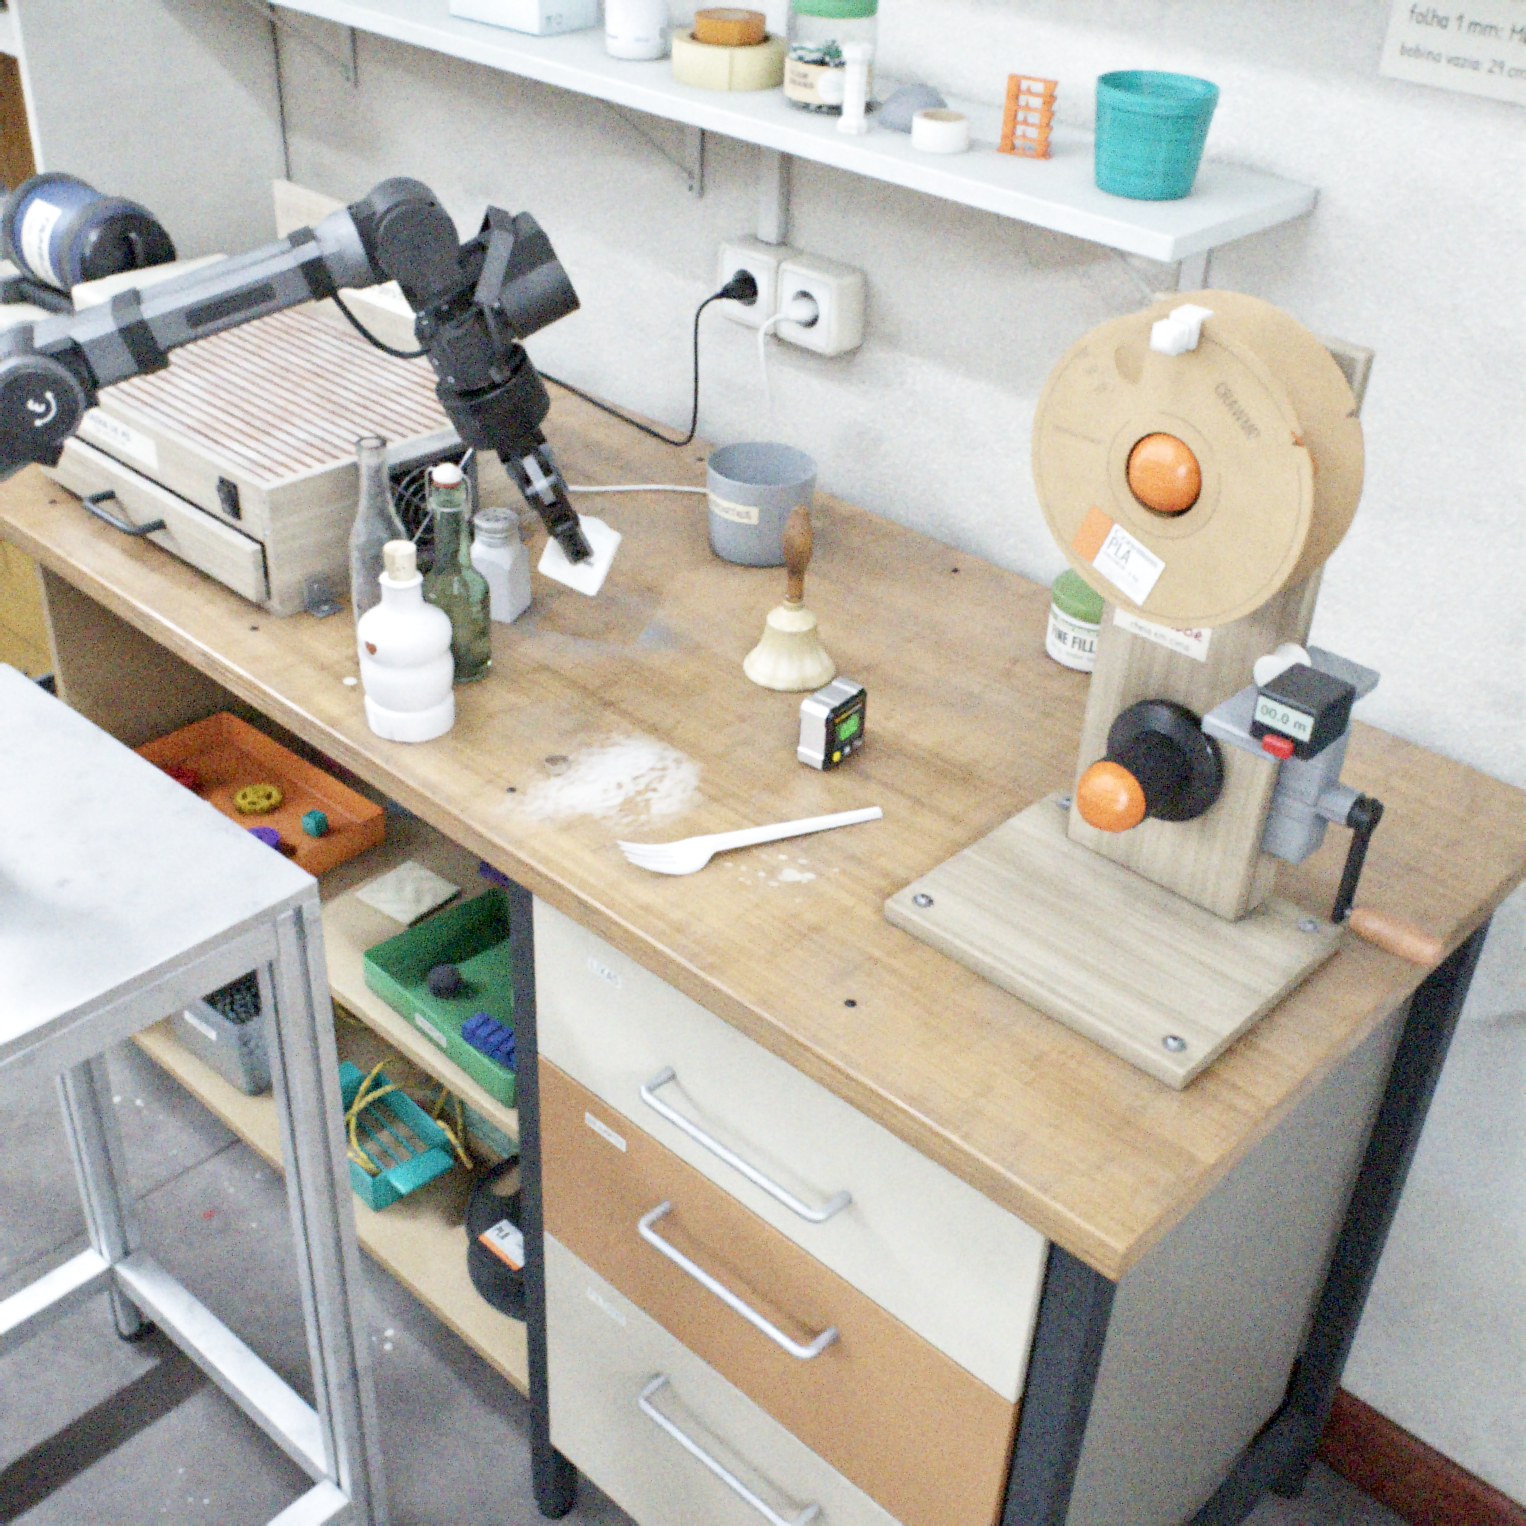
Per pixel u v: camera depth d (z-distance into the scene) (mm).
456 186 2244
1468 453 1480
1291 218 1509
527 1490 1942
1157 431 1113
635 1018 1416
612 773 1485
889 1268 1306
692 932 1316
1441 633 1556
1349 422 1092
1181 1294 1460
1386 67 1406
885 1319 1334
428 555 1749
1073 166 1498
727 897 1353
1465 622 1537
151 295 1230
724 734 1544
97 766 1514
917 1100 1180
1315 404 1103
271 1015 1456
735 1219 1425
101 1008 1285
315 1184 1539
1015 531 1837
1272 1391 1851
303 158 2445
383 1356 2079
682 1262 1435
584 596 1740
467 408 1324
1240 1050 1236
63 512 1840
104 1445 1965
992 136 1568
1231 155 1525
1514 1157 1704
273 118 2428
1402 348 1485
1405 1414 1920
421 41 1846
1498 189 1385
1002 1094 1189
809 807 1457
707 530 1872
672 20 1898
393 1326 2115
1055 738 1562
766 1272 1423
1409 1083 1650
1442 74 1379
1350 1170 1716
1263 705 1087
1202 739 1262
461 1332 1926
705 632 1691
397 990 1757
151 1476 1936
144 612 1684
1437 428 1490
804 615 1605
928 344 1824
